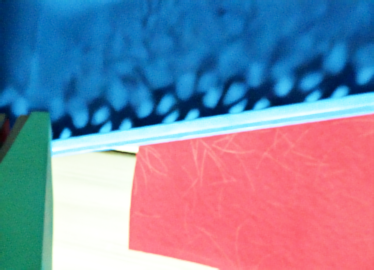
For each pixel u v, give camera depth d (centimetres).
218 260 35.6
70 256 39.3
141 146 37.6
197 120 23.9
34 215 8.0
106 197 38.5
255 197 34.9
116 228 38.2
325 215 33.4
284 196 34.3
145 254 37.4
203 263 35.9
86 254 38.9
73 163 39.4
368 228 32.6
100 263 38.5
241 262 35.1
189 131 24.0
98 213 38.7
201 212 36.1
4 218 7.9
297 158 34.1
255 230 34.8
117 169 38.3
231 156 35.5
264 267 34.6
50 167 10.4
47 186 9.1
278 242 34.3
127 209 37.9
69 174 39.5
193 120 23.9
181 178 36.6
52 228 10.4
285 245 34.2
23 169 9.0
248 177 35.1
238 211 35.2
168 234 36.8
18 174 8.9
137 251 37.5
